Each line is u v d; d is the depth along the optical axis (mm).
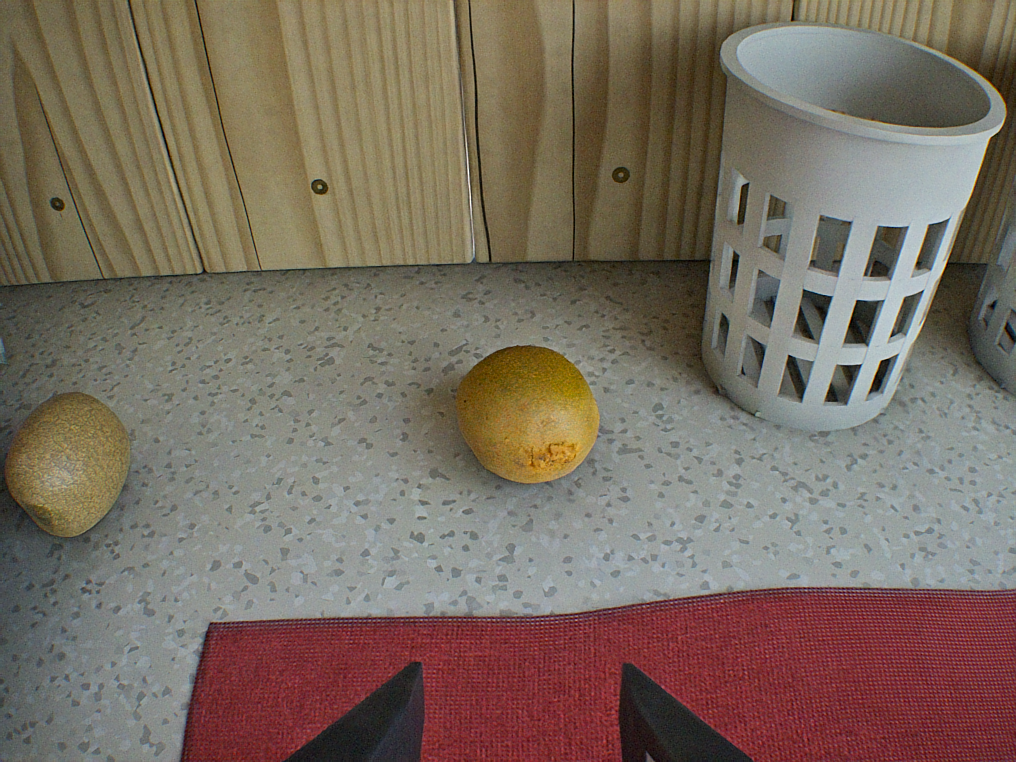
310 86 324
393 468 294
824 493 277
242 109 331
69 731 215
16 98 321
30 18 295
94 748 212
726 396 316
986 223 361
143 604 251
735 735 213
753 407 306
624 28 306
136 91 323
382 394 324
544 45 312
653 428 304
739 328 291
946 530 261
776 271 261
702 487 282
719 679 226
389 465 295
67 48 306
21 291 393
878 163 218
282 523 277
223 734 217
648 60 315
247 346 349
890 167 218
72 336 361
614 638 238
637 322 352
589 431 265
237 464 298
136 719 220
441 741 216
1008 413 301
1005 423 297
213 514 280
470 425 268
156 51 310
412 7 301
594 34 308
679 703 101
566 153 346
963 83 250
